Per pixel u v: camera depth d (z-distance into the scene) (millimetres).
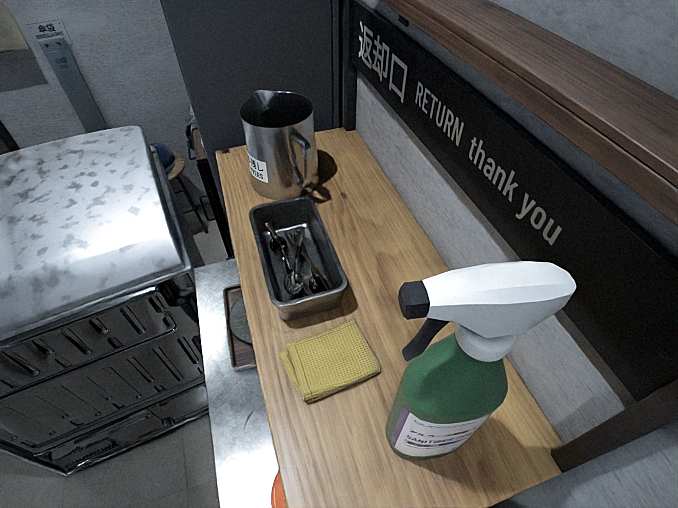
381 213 592
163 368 1169
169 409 1373
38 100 1682
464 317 179
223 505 597
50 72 1619
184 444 1458
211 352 777
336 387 397
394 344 443
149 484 1364
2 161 1077
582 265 283
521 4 290
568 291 180
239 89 691
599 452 297
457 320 183
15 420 1016
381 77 549
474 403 246
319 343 433
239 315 816
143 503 1323
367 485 347
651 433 268
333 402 399
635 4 210
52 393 1012
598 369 305
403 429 306
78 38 1564
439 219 511
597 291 275
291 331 456
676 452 251
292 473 354
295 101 594
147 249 875
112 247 853
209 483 1368
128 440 1356
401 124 551
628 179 169
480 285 175
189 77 648
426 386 253
